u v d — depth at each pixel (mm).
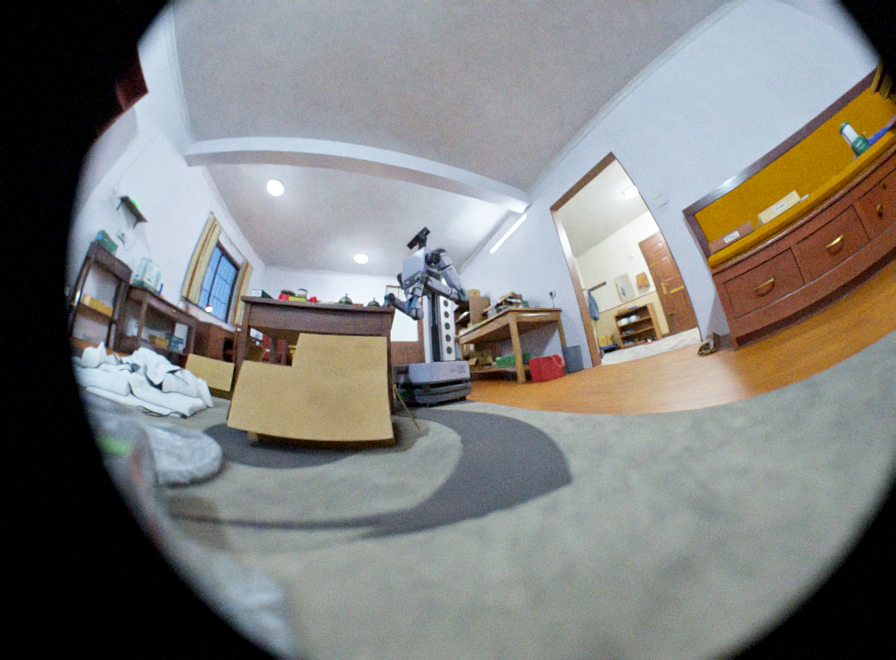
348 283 4585
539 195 3044
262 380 282
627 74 1467
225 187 1278
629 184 3262
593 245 5305
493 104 1866
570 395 911
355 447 367
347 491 180
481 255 4599
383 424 382
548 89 1734
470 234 4146
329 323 835
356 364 748
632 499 140
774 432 88
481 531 137
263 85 656
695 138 1163
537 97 1826
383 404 421
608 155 2015
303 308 779
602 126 2046
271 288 3327
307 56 714
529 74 1562
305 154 1510
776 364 237
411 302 1224
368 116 1634
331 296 4227
